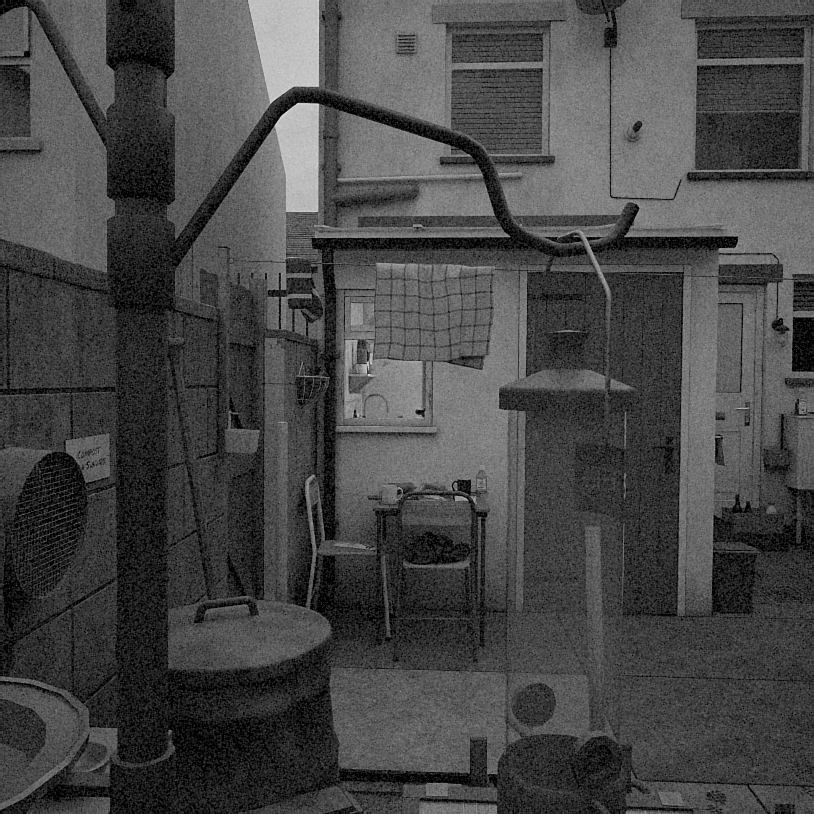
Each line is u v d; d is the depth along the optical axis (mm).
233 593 3340
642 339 4412
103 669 1723
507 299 4449
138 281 337
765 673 3575
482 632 3900
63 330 1527
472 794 1747
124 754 348
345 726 2997
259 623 1534
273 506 3654
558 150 6463
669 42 6381
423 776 2636
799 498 6368
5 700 439
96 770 964
